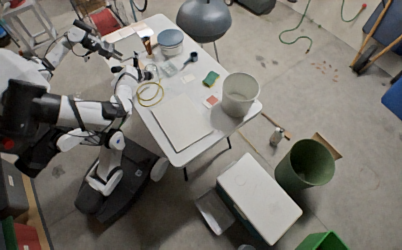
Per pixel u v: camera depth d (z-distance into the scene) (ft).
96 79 7.072
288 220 3.759
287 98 6.745
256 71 7.370
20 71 1.581
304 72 7.420
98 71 7.283
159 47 4.411
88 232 4.502
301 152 5.035
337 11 8.074
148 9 9.545
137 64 3.023
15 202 3.958
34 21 9.348
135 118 6.230
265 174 4.243
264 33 8.615
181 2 9.901
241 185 4.118
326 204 4.958
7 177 4.152
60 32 8.682
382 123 6.298
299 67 7.553
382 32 6.418
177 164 3.031
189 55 4.068
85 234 4.472
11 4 6.070
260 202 3.941
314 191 5.140
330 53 8.081
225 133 3.319
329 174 4.180
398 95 6.027
